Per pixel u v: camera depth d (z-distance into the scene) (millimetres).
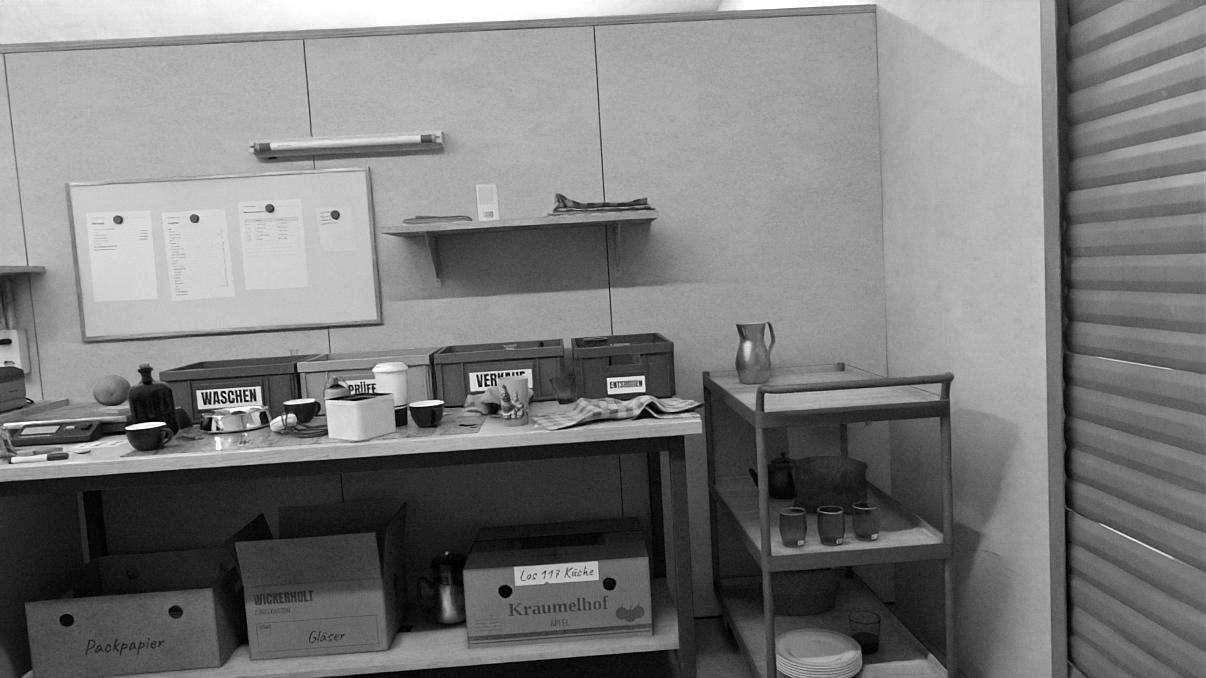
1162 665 1587
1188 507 1498
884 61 2878
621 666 2741
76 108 2818
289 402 2502
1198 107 1440
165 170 2847
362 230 2883
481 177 2900
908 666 2319
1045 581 2080
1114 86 1654
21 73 2801
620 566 2447
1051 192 1804
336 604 2453
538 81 2885
